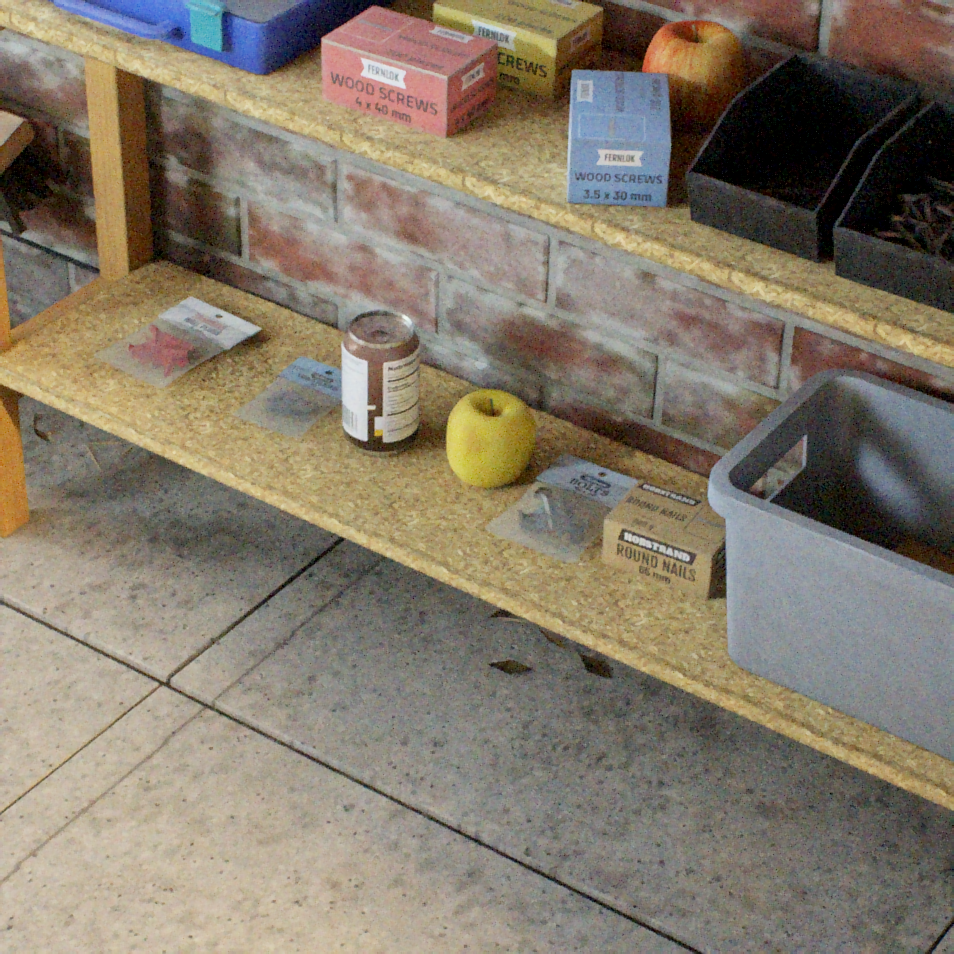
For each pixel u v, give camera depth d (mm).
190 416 2147
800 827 2036
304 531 2349
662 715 2146
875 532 1961
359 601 2264
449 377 2208
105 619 2233
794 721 1841
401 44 1822
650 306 2047
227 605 2254
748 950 1923
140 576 2286
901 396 1894
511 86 1879
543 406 2176
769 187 1747
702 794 2066
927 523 1929
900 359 1929
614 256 2047
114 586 2273
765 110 1759
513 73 1872
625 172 1720
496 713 2142
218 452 2104
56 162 2396
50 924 1926
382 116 1831
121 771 2071
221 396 2173
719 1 1864
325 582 2286
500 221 2098
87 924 1927
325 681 2171
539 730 2126
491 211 2103
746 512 1775
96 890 1957
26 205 2364
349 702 2149
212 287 2323
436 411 2163
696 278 2005
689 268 1692
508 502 2056
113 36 1934
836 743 1825
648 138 1711
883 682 1803
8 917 1931
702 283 2007
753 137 1757
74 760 2080
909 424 1901
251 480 2073
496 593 1963
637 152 1710
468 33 1840
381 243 2197
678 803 2056
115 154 2274
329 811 2038
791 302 1655
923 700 1789
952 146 1725
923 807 2060
